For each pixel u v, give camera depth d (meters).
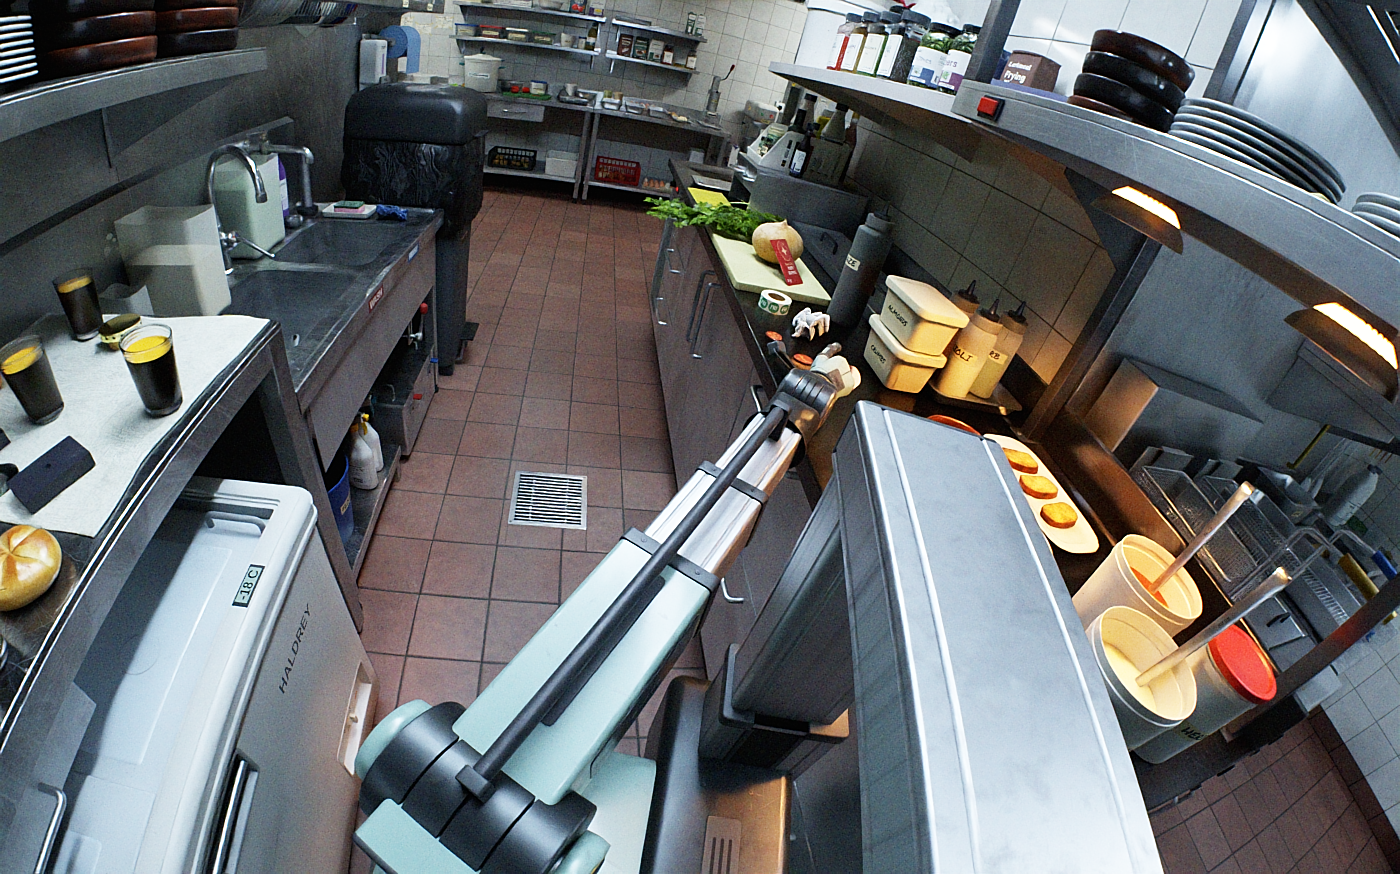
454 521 1.700
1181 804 1.351
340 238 1.561
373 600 1.409
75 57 0.376
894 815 0.164
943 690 0.184
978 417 1.055
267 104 1.267
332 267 1.272
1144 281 0.815
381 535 1.584
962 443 0.327
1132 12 0.739
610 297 3.206
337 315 1.102
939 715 0.176
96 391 0.546
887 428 0.320
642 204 4.989
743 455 0.535
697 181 2.052
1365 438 1.060
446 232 1.810
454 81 4.198
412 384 1.764
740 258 1.381
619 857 0.439
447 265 1.926
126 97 0.439
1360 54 0.474
